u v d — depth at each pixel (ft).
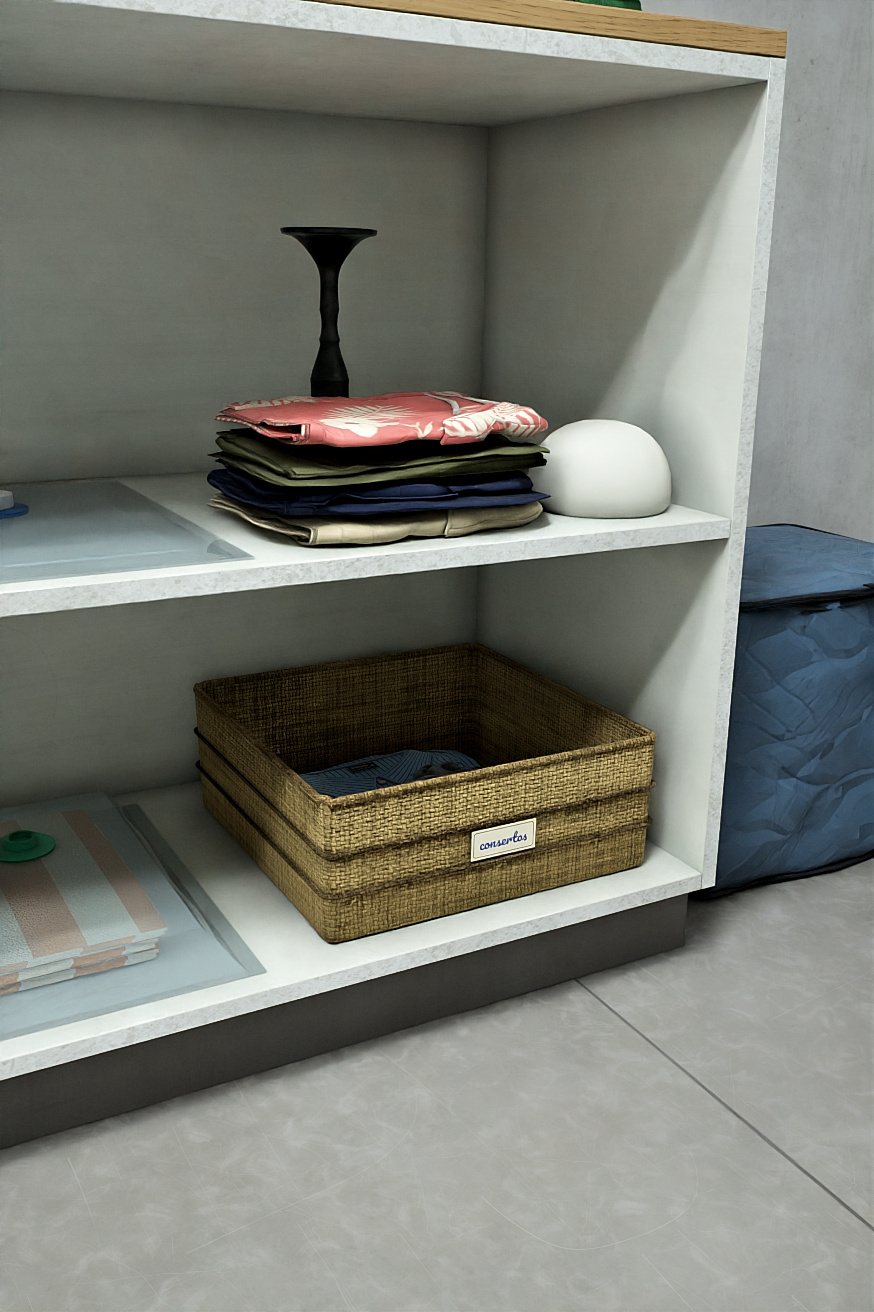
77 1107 3.432
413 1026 3.931
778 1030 3.941
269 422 3.373
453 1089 3.633
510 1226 3.116
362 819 3.616
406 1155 3.359
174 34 2.925
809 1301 2.903
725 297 3.738
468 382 4.986
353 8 2.879
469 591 5.247
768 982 4.207
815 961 4.341
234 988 3.474
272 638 4.869
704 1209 3.183
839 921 4.612
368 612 5.042
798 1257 3.032
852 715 4.801
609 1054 3.807
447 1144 3.404
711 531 3.813
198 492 4.136
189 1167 3.302
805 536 5.240
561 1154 3.373
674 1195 3.229
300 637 4.926
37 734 4.522
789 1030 3.942
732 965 4.307
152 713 4.712
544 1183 3.264
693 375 3.906
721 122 3.660
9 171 3.996
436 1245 3.051
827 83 5.524
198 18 2.731
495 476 3.592
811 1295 2.920
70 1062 3.386
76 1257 2.997
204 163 4.278
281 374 4.606
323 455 3.434
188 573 3.052
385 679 4.899
